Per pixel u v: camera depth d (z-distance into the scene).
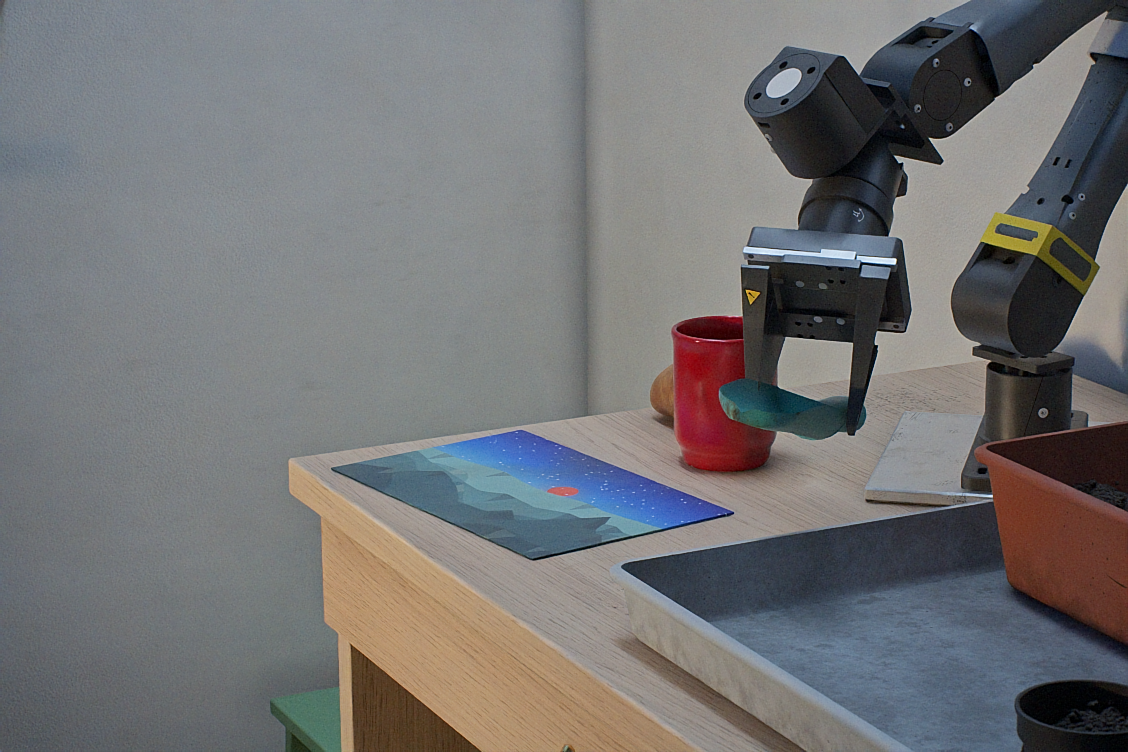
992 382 2.058
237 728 3.134
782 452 2.138
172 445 3.028
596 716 1.700
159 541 3.045
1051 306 2.029
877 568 1.831
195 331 3.010
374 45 3.026
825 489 2.047
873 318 1.837
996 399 2.057
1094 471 1.852
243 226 3.007
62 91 2.891
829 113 1.873
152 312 2.985
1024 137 2.407
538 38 3.107
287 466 3.091
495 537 1.944
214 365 3.028
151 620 3.062
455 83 3.076
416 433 3.149
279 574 3.115
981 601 1.808
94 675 3.047
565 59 3.126
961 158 2.496
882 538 1.831
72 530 3.000
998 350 2.074
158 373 3.003
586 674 1.706
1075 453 1.845
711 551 1.779
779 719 1.593
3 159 2.880
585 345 3.216
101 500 3.007
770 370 1.885
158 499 3.034
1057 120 2.361
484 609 1.834
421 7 3.039
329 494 2.067
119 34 2.903
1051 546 1.764
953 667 1.697
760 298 1.859
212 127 2.968
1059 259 2.020
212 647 3.100
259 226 3.015
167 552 3.052
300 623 3.139
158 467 3.026
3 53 2.856
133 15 2.905
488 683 1.869
